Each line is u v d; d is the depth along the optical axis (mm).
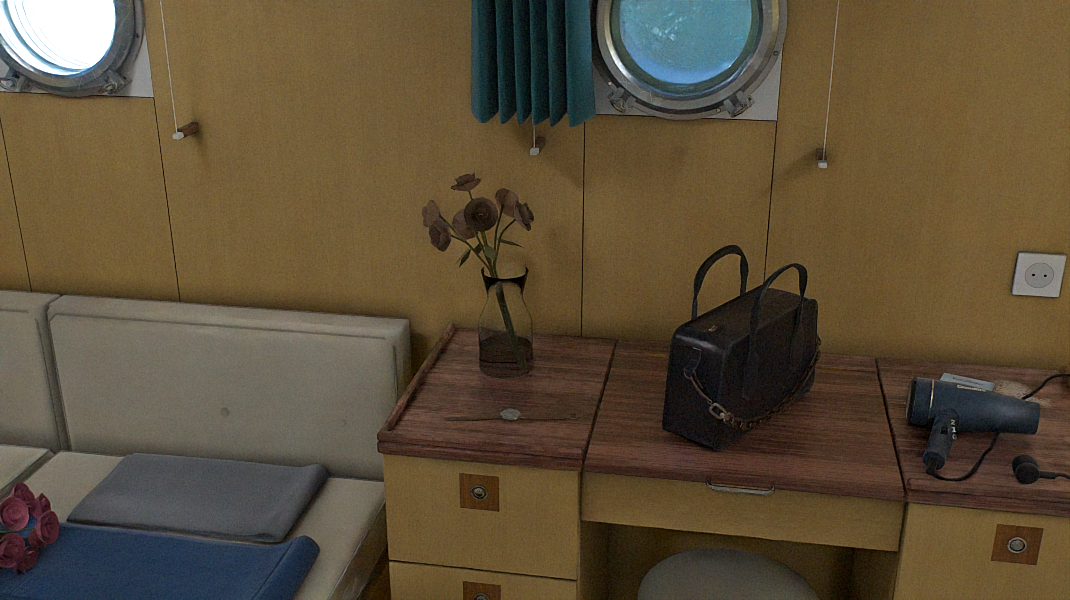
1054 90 1954
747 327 1836
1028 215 2041
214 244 2370
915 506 1739
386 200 2261
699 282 1859
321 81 2194
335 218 2297
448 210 2245
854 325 2178
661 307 2238
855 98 2021
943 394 1871
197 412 2391
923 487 1718
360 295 2352
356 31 2144
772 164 2092
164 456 2370
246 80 2221
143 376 2380
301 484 2242
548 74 2006
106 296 2468
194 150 2298
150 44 2230
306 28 2160
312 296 2373
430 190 2236
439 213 2078
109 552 2062
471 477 1868
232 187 2314
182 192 2339
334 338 2268
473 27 1990
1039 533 1717
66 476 2340
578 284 2252
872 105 2020
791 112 2050
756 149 2087
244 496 2225
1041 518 1708
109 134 2320
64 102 2312
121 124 2307
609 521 1873
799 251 2144
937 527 1746
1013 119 1984
